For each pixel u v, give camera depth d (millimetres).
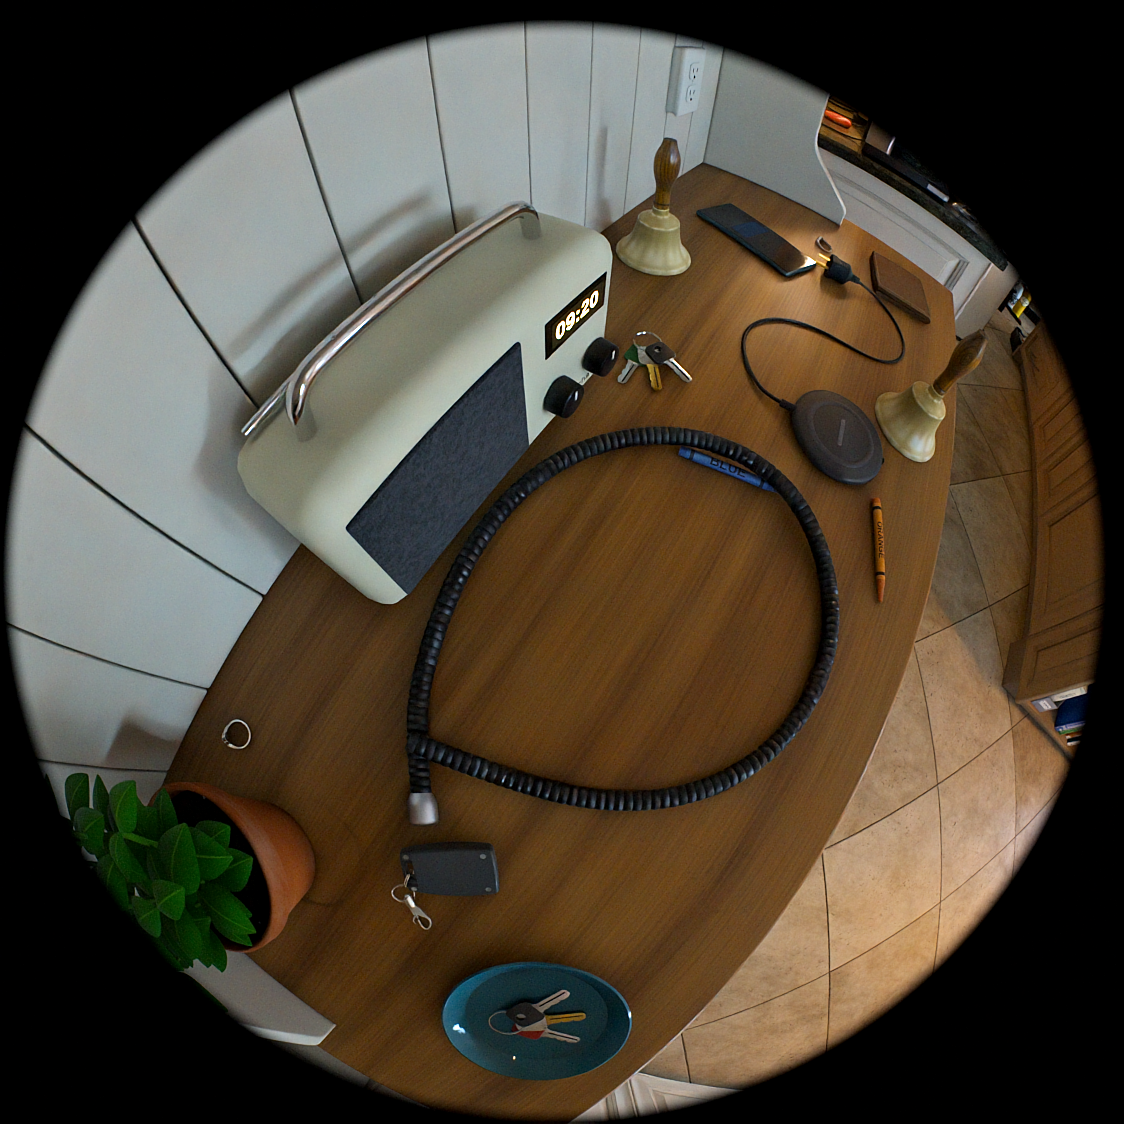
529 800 307
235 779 304
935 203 568
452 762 293
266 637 339
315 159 160
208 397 207
